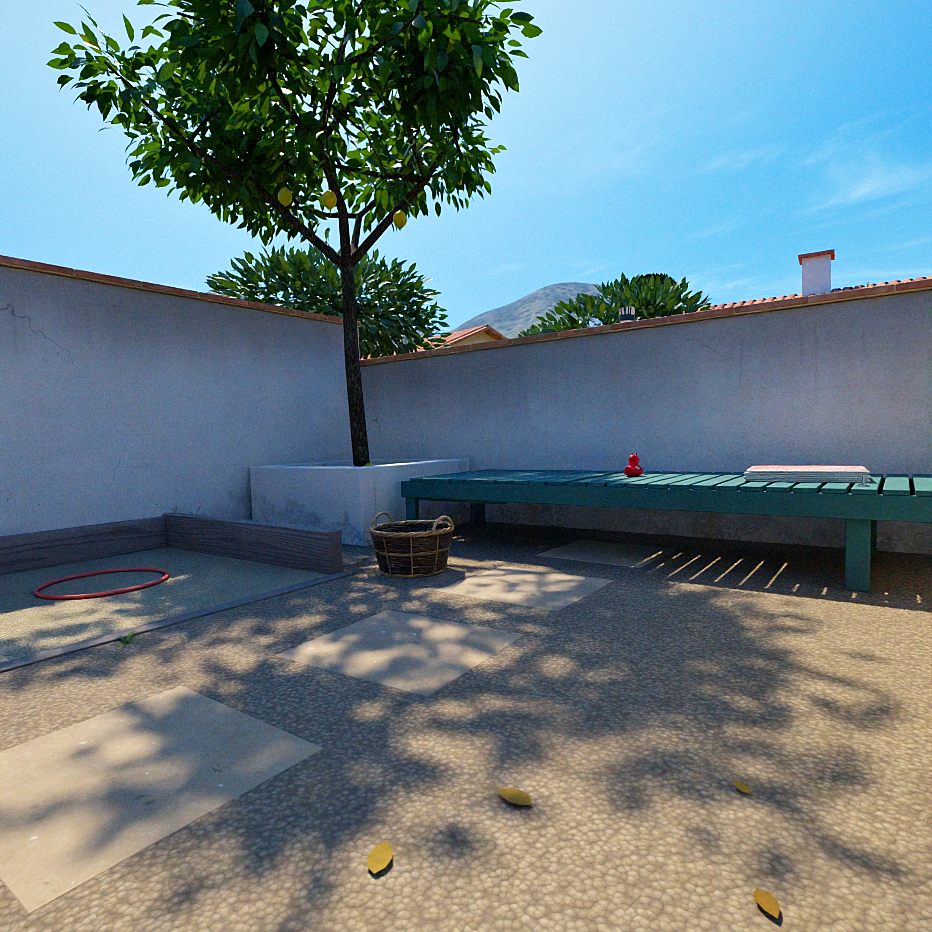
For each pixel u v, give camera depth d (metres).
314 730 1.006
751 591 1.771
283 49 2.075
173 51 2.208
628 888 0.638
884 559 2.132
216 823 0.768
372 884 0.655
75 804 0.817
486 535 2.898
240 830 0.753
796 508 1.790
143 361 2.773
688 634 1.419
